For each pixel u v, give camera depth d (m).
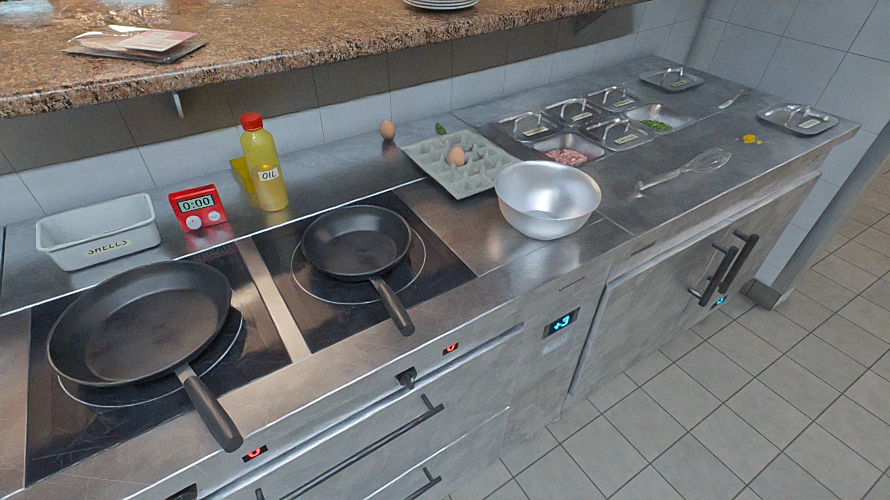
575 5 1.258
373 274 0.797
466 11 1.169
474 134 1.224
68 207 0.979
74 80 0.784
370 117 1.249
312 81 1.108
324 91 1.138
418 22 1.090
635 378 1.731
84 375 0.660
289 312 0.773
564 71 1.563
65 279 0.824
